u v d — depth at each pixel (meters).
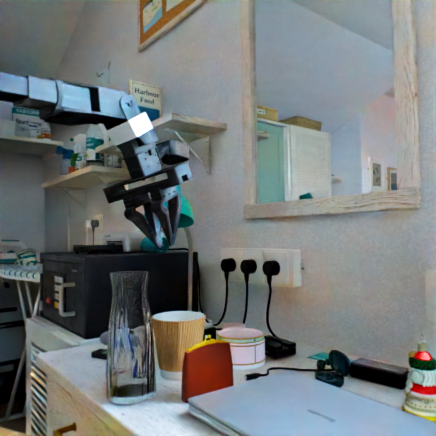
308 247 1.024
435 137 0.786
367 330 0.895
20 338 2.712
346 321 0.936
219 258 1.304
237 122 1.242
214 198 1.328
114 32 1.952
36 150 2.657
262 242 1.153
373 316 0.884
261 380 0.684
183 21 1.482
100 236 2.060
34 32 2.347
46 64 2.572
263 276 1.098
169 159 0.688
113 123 0.602
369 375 0.736
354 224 0.923
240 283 1.224
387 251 0.860
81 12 2.305
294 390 0.638
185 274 1.264
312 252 1.014
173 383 0.745
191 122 1.194
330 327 0.970
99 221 2.049
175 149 0.665
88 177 1.816
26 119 2.666
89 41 2.205
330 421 0.530
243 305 1.213
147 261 1.186
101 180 1.917
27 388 1.372
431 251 0.790
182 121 1.178
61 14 2.291
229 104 1.273
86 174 1.730
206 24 1.372
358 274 0.913
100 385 0.740
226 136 1.283
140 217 0.633
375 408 0.568
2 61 2.465
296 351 0.939
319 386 0.654
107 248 1.253
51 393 0.874
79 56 2.323
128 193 0.628
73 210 2.376
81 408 0.735
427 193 0.797
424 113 0.803
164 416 0.608
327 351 0.935
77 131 2.337
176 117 1.163
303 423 0.526
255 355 0.822
